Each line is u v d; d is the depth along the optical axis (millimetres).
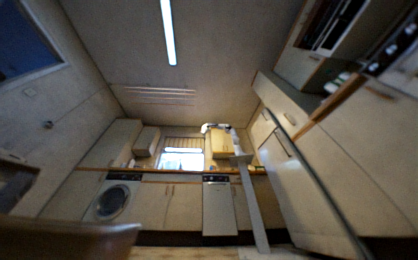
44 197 1313
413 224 372
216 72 2085
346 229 590
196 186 1617
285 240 1272
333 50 845
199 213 1388
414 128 393
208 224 1300
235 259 805
